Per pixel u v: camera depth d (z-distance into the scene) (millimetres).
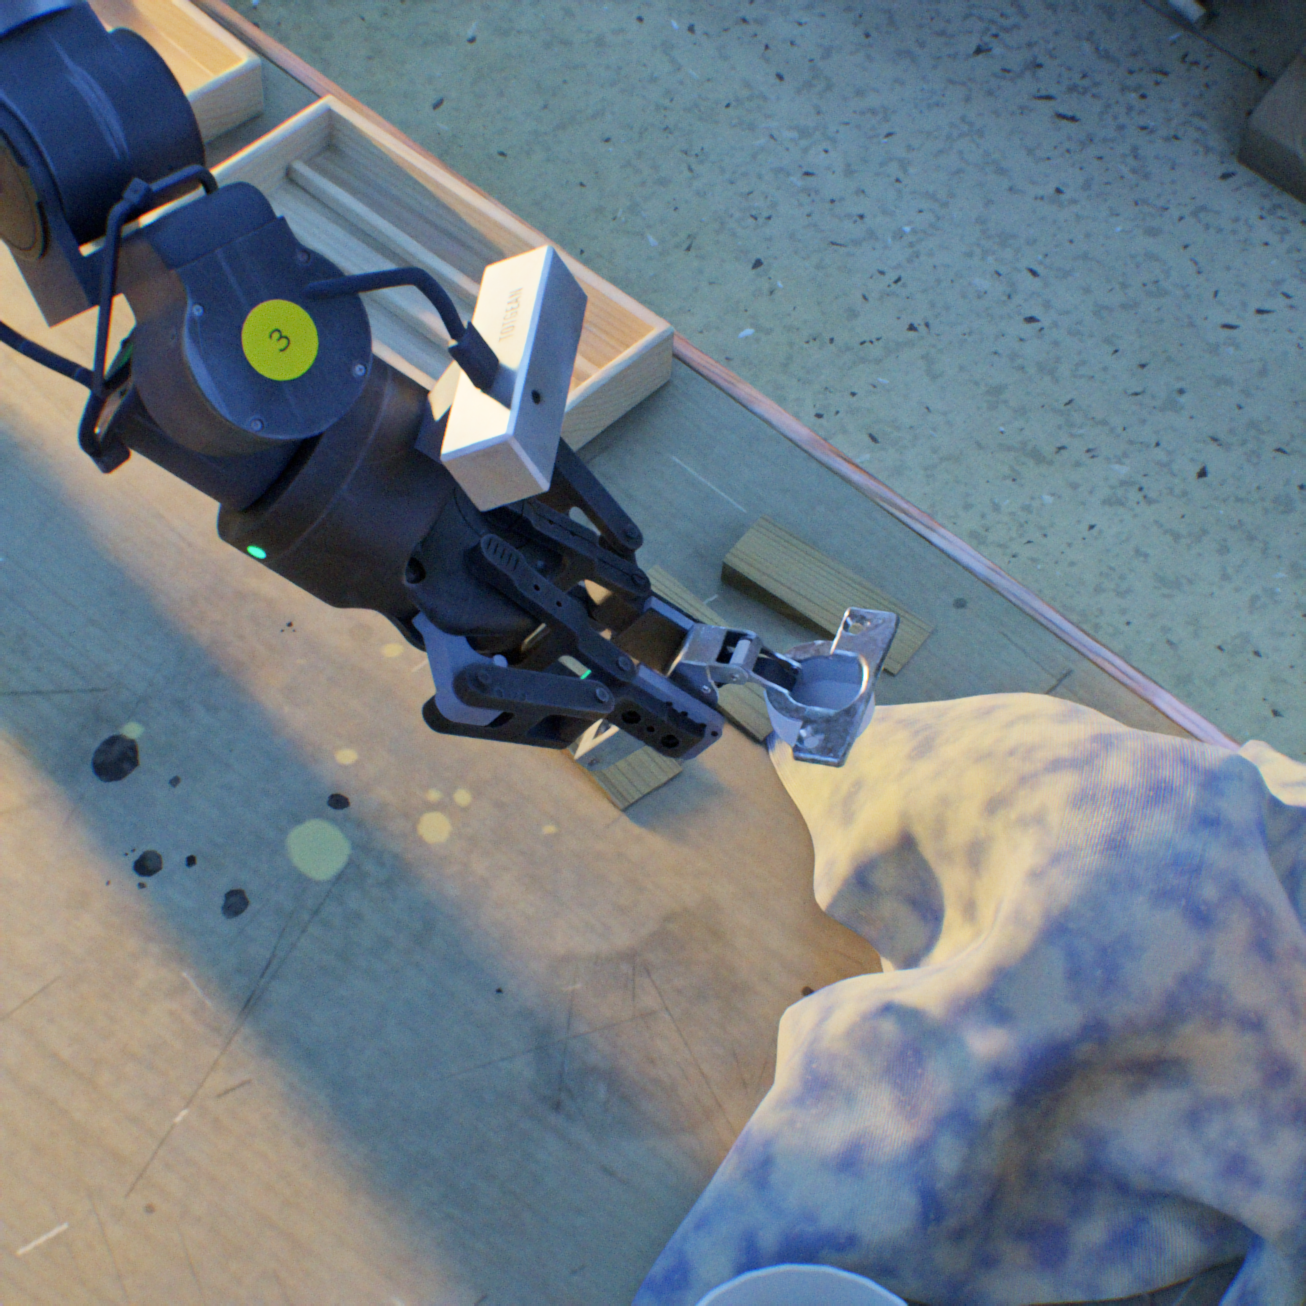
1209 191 2630
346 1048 1154
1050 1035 1081
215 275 947
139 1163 1121
